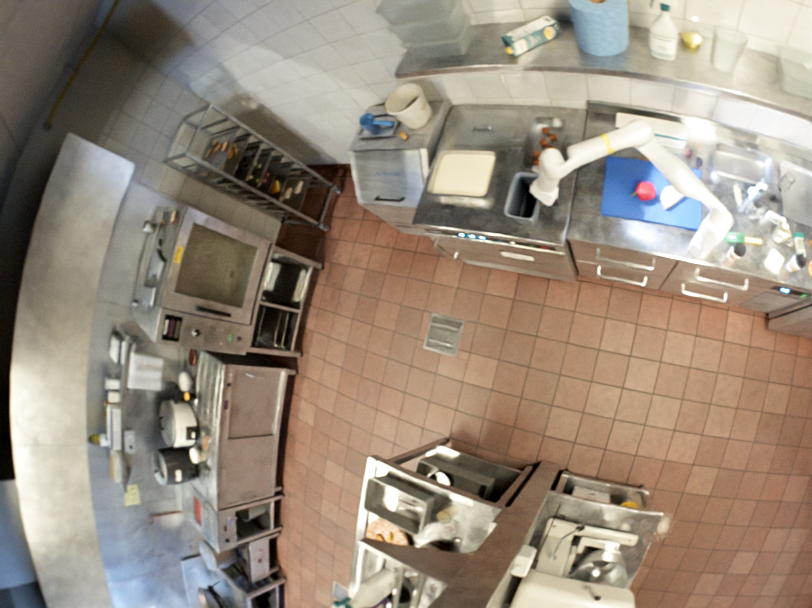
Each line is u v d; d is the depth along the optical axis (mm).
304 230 3195
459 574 805
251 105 2083
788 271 1222
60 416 747
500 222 1652
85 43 844
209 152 2006
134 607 1243
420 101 1648
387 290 2771
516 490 1722
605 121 1602
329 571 2452
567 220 1565
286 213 2918
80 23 585
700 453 1910
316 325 2926
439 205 1763
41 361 676
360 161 1951
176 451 1934
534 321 2405
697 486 1862
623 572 1283
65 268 791
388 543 931
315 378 2832
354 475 2560
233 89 1845
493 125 1766
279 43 1389
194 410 2141
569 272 1989
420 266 2726
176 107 1744
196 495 2018
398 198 2011
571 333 2321
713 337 2039
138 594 1341
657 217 1433
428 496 1464
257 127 2463
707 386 1990
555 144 1649
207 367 2095
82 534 706
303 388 2855
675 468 1939
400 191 1977
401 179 1927
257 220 2888
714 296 1816
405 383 2581
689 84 929
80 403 868
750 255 1294
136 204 1663
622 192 1498
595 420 2165
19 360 565
